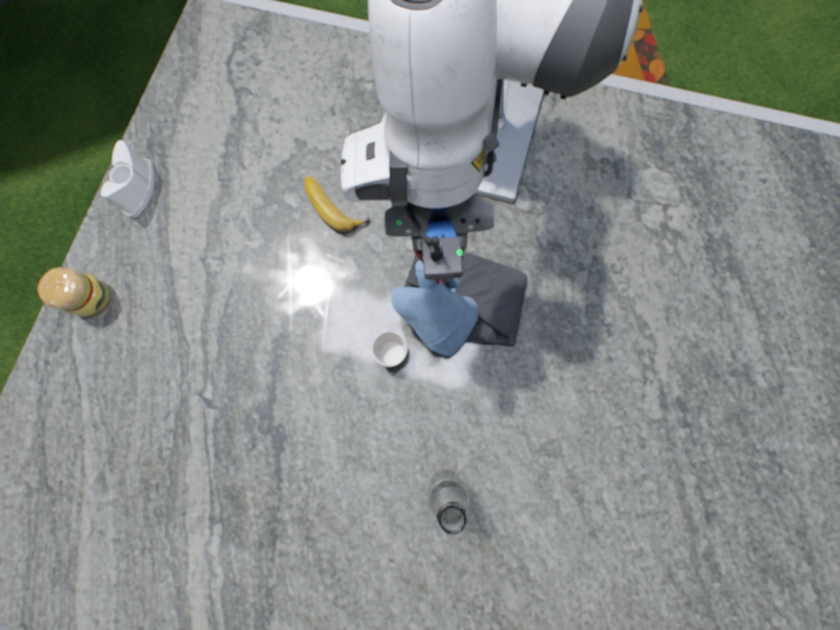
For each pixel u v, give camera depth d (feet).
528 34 1.021
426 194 1.220
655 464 2.470
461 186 1.209
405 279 2.748
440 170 1.133
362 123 2.991
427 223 1.481
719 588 2.330
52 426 2.629
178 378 2.665
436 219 1.388
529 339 2.642
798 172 2.809
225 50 3.154
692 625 2.298
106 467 2.569
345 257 2.792
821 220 2.737
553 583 2.362
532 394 2.574
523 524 2.428
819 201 2.763
